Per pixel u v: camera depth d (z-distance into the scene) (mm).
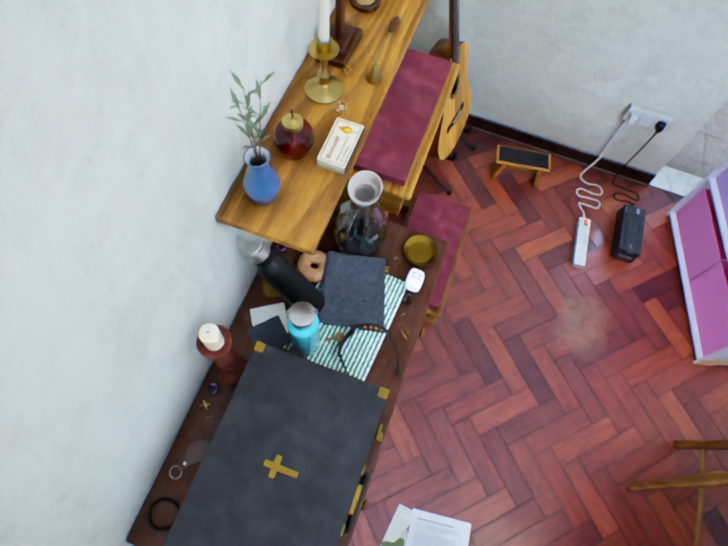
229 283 1206
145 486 1120
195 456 1173
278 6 941
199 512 978
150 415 1016
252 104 982
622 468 1992
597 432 2045
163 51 654
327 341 1305
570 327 2225
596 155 2526
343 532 1130
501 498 1922
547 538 1873
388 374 1283
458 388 2087
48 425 688
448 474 1947
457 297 2253
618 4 1874
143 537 1102
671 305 2298
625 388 2127
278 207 1001
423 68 1602
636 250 2299
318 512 991
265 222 986
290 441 1042
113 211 669
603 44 2028
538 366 2145
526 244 2384
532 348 2176
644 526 1908
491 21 2114
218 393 1239
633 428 2059
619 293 2308
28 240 539
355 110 1113
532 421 2048
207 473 1008
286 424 1055
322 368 1108
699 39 1876
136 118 649
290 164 1044
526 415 2057
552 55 2150
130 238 731
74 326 671
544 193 2509
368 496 1899
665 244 2430
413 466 1952
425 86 1571
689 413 2097
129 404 908
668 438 2050
